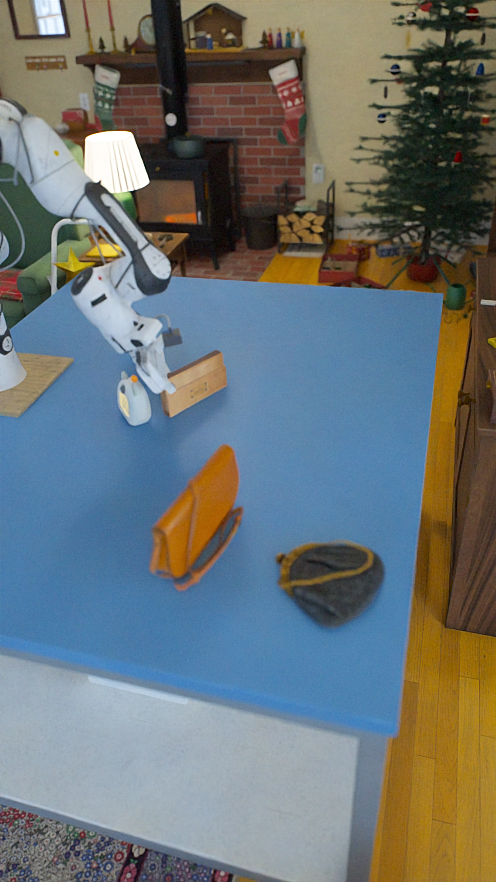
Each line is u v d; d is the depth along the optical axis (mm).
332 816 1443
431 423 3037
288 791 1491
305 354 1815
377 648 1030
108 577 1181
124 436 1539
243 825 1437
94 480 1410
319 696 968
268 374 1737
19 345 1951
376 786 1050
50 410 1648
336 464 1412
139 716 1661
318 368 1749
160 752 1581
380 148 4632
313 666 1010
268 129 4735
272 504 1318
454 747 1793
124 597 1141
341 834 1412
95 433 1555
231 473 1266
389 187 3963
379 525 1253
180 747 1589
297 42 4335
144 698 1701
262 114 4690
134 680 1070
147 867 1587
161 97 4434
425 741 1811
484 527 1840
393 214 3916
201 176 4306
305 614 1091
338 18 4259
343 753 1556
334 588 1097
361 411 1572
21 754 1595
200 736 1609
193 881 1558
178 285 2260
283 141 4545
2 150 1313
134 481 1400
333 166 4786
